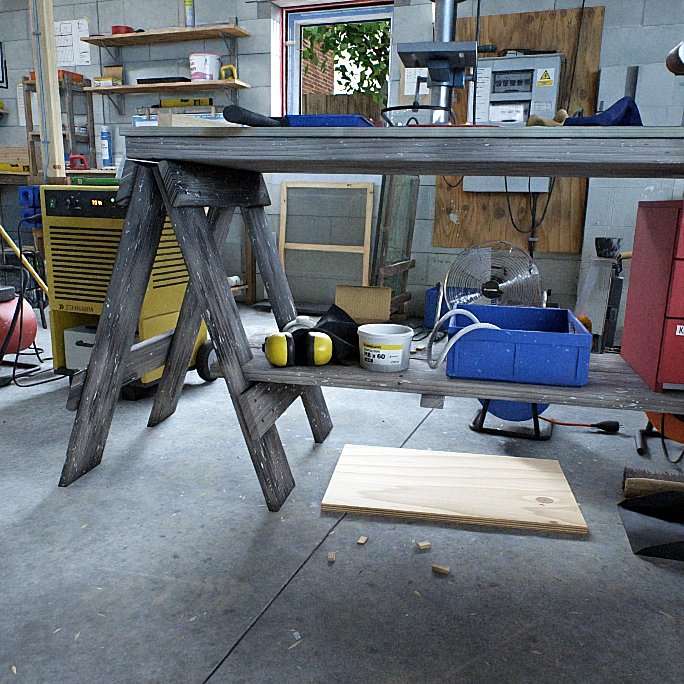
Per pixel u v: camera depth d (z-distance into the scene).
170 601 1.143
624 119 1.174
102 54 4.465
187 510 1.476
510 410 2.016
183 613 1.111
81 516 1.438
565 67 3.367
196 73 3.988
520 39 3.459
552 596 1.183
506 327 1.699
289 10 4.100
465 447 1.895
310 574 1.234
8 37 4.734
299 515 1.464
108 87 4.234
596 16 3.306
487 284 3.201
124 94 4.464
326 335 1.499
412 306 3.997
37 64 2.360
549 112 3.340
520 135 1.179
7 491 1.551
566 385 1.382
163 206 1.503
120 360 1.598
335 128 1.242
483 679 0.973
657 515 1.500
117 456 1.773
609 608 1.151
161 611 1.115
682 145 1.135
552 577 1.243
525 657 1.022
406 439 1.950
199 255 1.426
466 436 1.985
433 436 1.978
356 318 1.755
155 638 1.047
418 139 1.222
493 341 1.383
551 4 3.388
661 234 1.380
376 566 1.266
